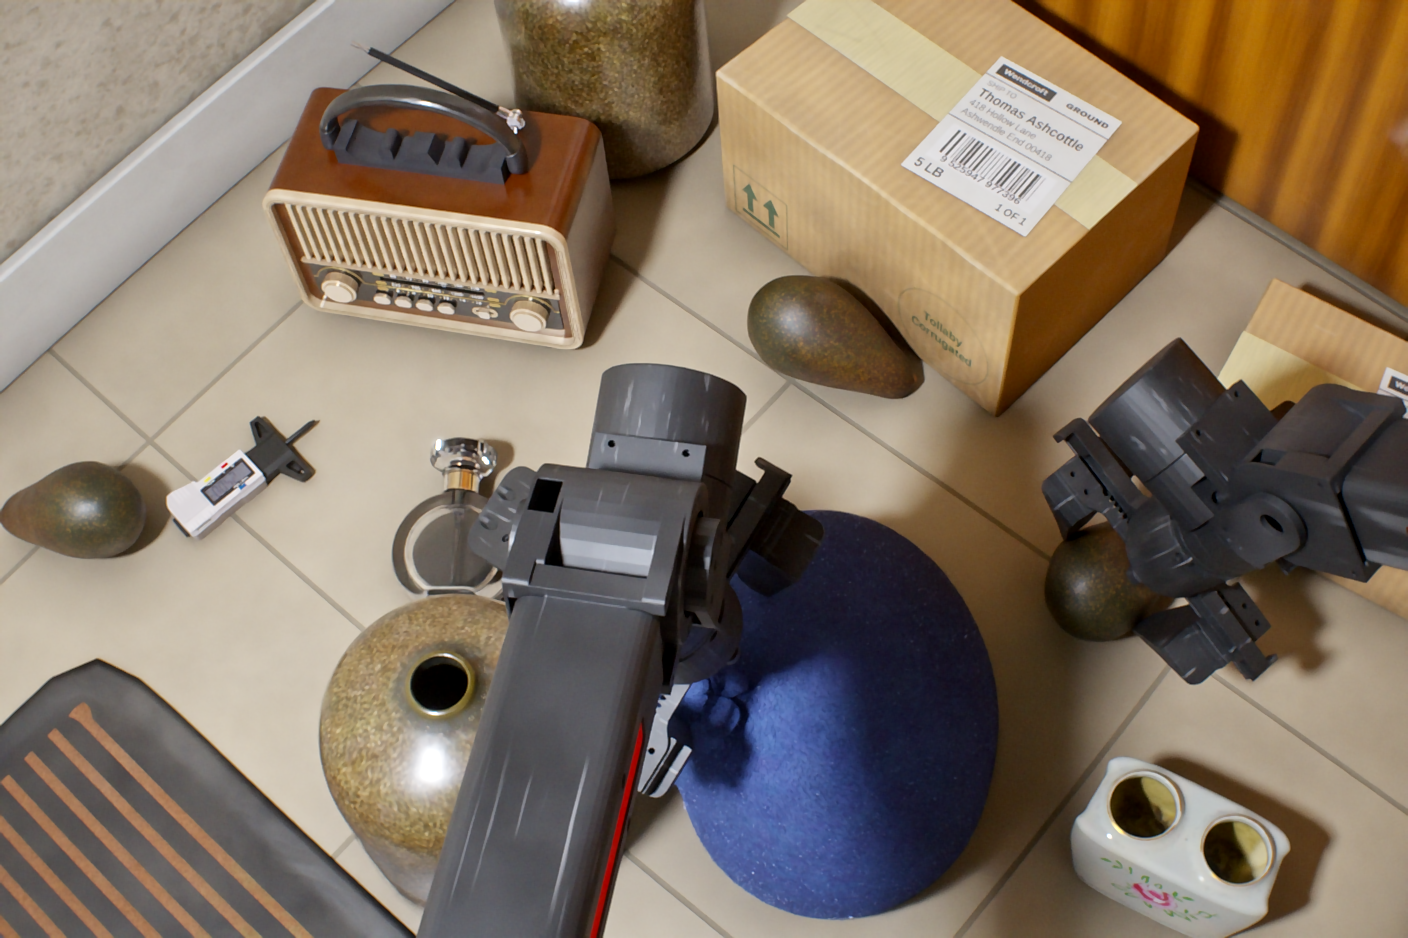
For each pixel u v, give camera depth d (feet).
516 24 3.637
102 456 3.720
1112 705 3.314
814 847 2.852
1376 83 3.303
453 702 3.299
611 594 1.955
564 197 3.438
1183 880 2.896
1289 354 3.455
